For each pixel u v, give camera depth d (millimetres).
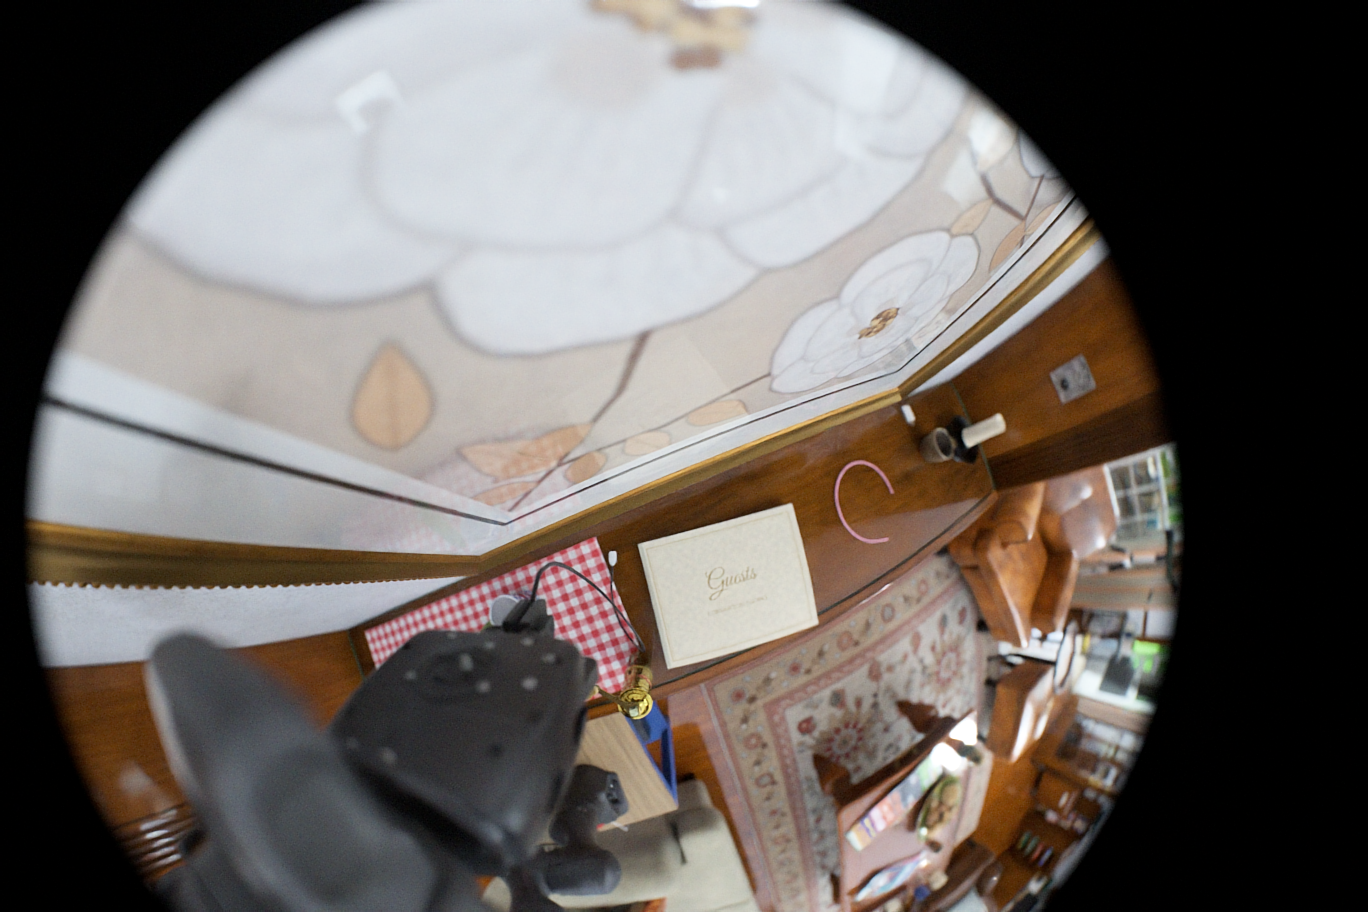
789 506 574
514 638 153
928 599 1135
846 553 572
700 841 799
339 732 80
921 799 611
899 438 565
